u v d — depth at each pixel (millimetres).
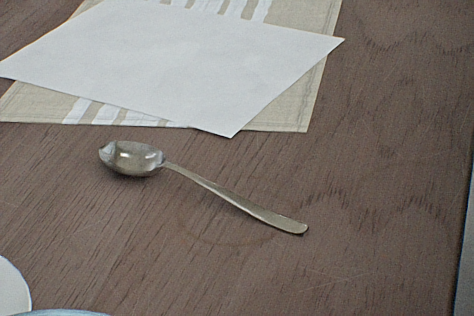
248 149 536
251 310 419
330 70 611
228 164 524
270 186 502
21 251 471
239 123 558
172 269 449
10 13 739
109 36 682
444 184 491
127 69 631
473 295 1484
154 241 469
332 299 421
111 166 521
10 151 556
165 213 489
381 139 534
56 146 557
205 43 657
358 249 450
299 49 638
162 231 476
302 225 465
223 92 592
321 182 501
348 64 616
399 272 433
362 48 635
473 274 1527
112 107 589
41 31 704
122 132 565
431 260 439
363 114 559
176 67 628
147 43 665
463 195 482
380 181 498
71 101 602
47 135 569
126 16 711
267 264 446
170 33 677
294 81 599
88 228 483
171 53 648
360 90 585
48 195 512
